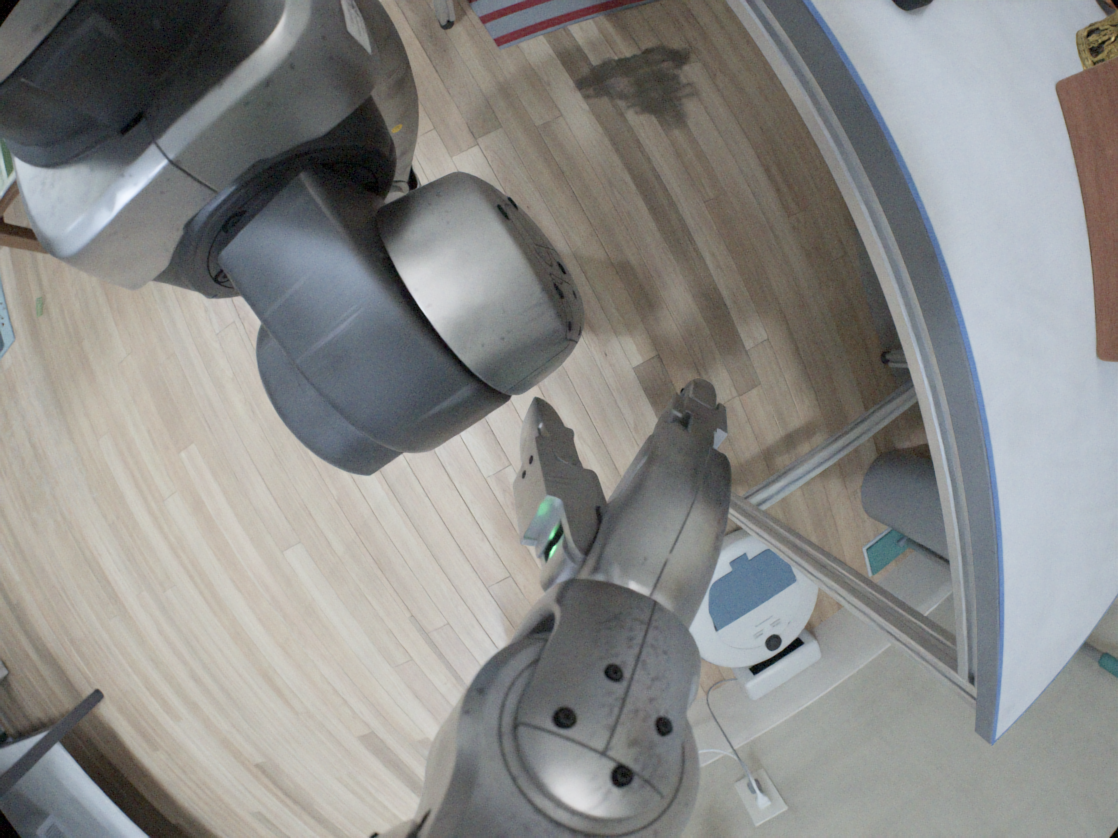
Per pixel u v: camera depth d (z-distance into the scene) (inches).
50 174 2.50
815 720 30.35
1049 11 5.39
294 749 35.57
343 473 32.72
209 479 31.51
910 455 34.88
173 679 33.28
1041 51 5.51
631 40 30.34
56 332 27.74
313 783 36.35
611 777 2.67
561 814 2.55
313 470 32.43
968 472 7.06
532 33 29.35
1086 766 12.51
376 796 37.22
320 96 3.53
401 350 5.22
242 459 31.66
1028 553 6.99
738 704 35.87
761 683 34.64
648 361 34.02
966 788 17.60
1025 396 6.38
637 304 33.35
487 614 35.38
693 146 32.10
